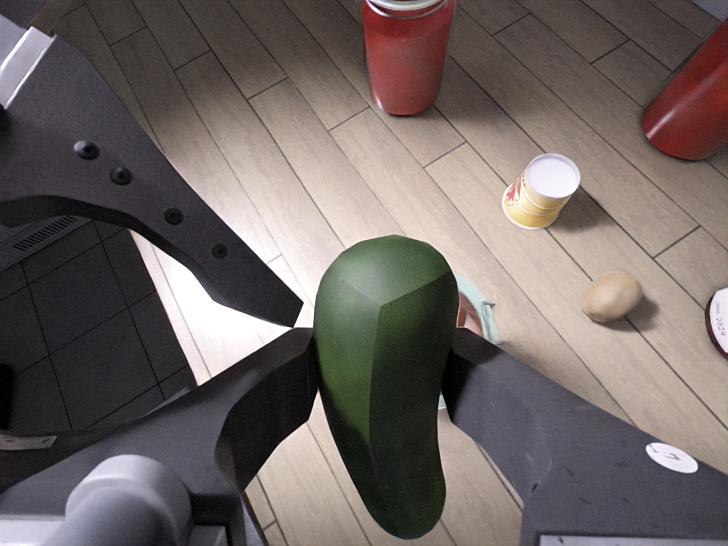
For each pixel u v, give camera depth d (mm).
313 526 314
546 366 336
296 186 421
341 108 450
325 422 339
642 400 320
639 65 428
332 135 439
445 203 397
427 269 91
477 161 409
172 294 394
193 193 90
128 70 506
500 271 367
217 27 516
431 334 91
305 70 475
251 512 582
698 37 432
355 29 489
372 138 432
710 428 308
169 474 51
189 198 89
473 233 383
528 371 96
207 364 367
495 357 104
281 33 500
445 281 92
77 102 77
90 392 1139
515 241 376
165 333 1175
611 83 424
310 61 479
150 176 85
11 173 71
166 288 397
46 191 74
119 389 1133
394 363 92
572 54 442
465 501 309
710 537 51
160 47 514
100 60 517
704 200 370
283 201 417
